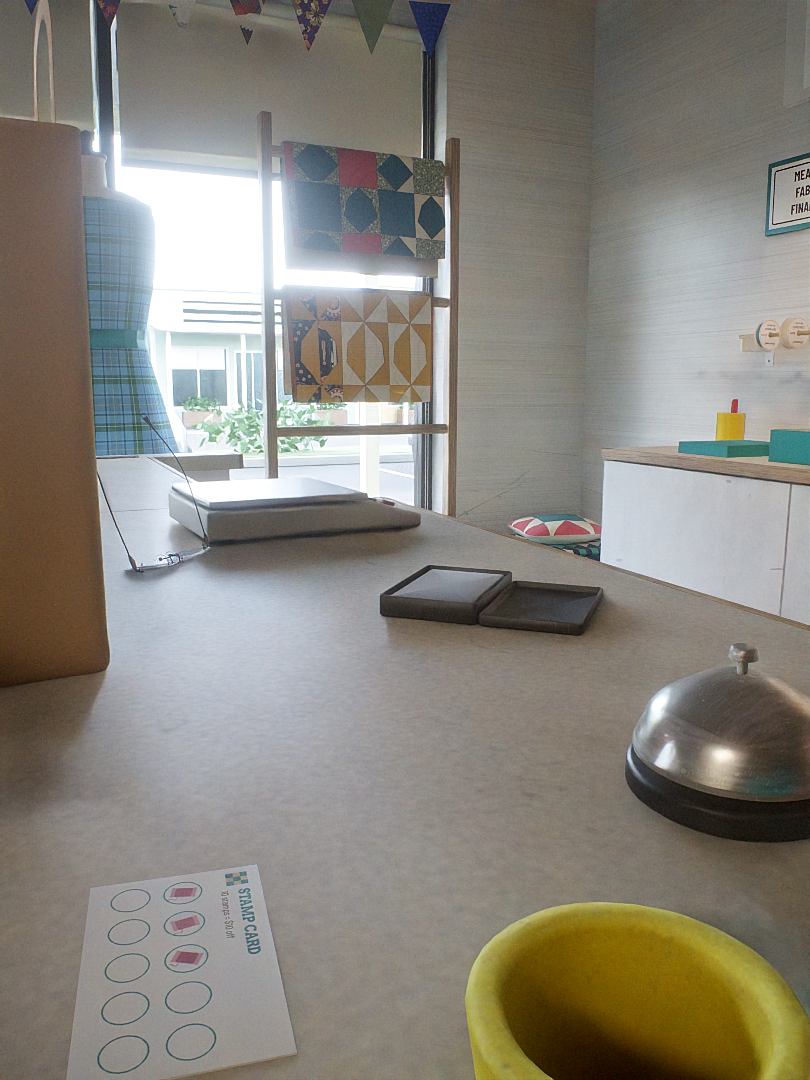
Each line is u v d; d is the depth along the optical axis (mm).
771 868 273
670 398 2738
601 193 2978
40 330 423
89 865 275
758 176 2331
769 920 246
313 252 2424
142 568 704
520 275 2967
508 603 610
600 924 165
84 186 2092
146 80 2412
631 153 2813
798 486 1732
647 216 2768
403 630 552
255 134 2569
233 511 849
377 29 2564
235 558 786
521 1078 125
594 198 3017
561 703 423
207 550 786
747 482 1859
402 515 939
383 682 453
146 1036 199
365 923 246
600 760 357
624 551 2277
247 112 2548
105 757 358
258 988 217
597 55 2931
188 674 464
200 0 2408
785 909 251
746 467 1853
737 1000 148
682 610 602
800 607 1749
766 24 2253
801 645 518
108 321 2126
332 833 297
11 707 413
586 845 289
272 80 2564
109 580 693
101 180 2128
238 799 322
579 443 3193
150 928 241
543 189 2949
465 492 3018
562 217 3000
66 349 430
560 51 2887
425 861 280
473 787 333
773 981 145
